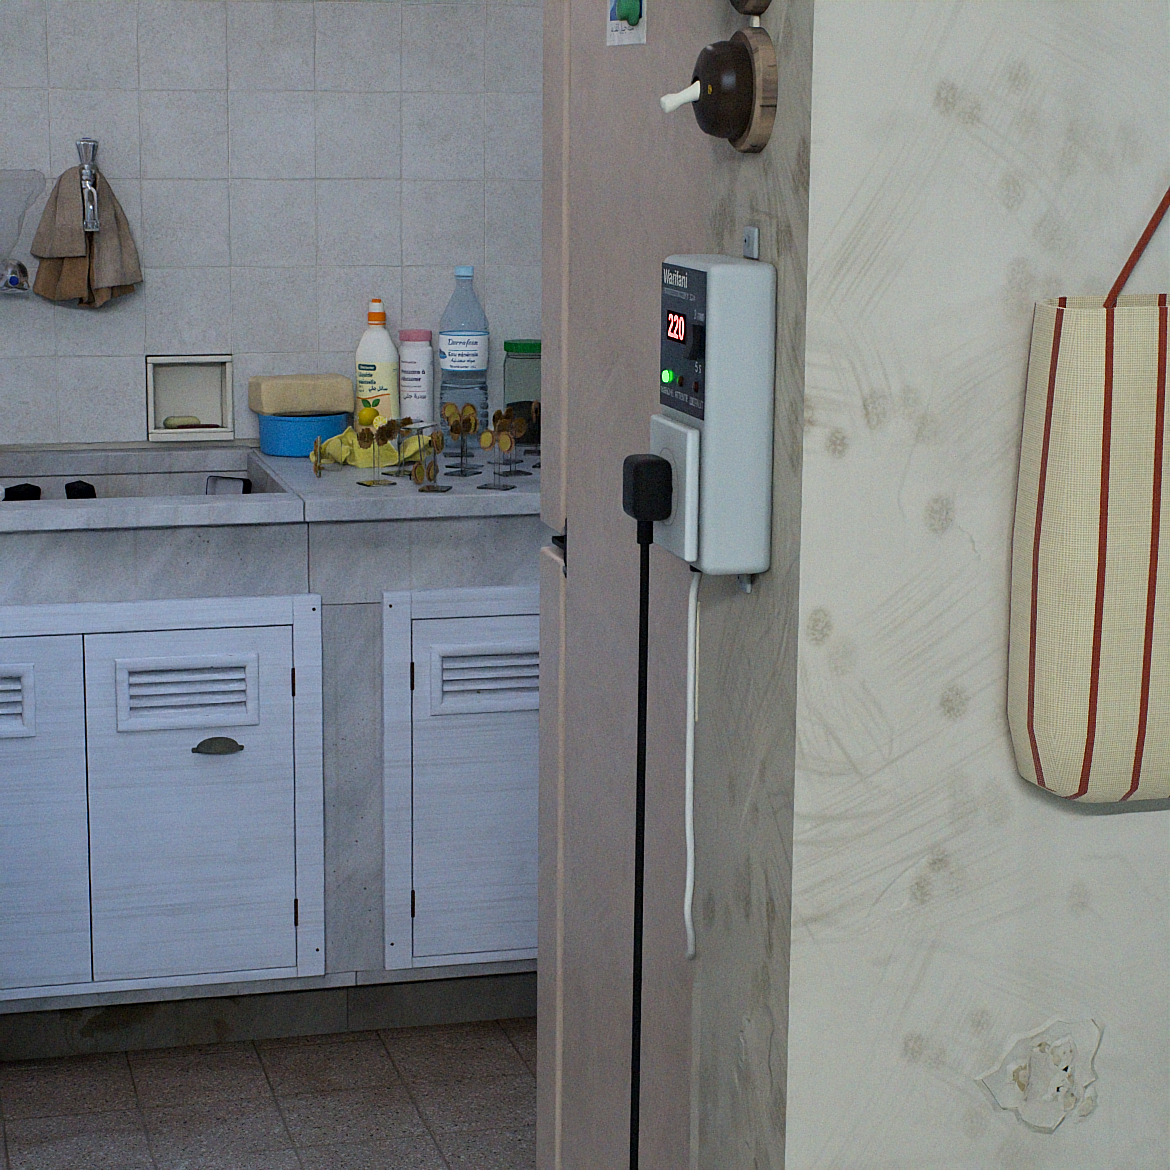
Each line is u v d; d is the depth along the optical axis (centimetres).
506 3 455.6
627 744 226.5
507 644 412.5
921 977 164.9
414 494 404.6
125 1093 402.6
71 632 394.7
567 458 245.3
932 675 161.3
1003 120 155.8
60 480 444.5
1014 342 158.6
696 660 178.6
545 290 248.4
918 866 163.4
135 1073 410.9
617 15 214.7
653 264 213.1
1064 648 154.9
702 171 199.4
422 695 411.0
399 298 460.2
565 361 243.6
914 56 153.6
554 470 247.8
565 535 245.1
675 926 214.5
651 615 217.7
